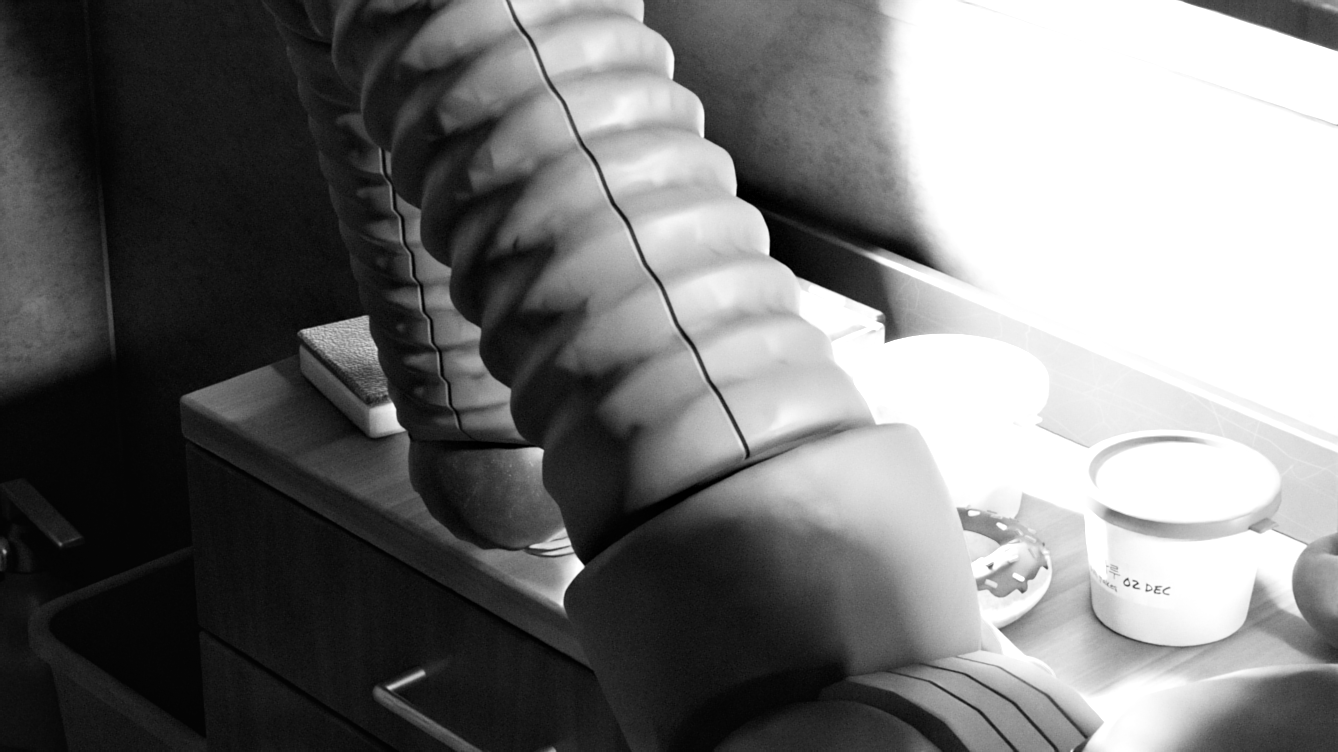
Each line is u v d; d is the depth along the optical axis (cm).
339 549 205.3
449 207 109.5
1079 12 201.5
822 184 222.9
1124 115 200.9
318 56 129.6
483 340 109.1
